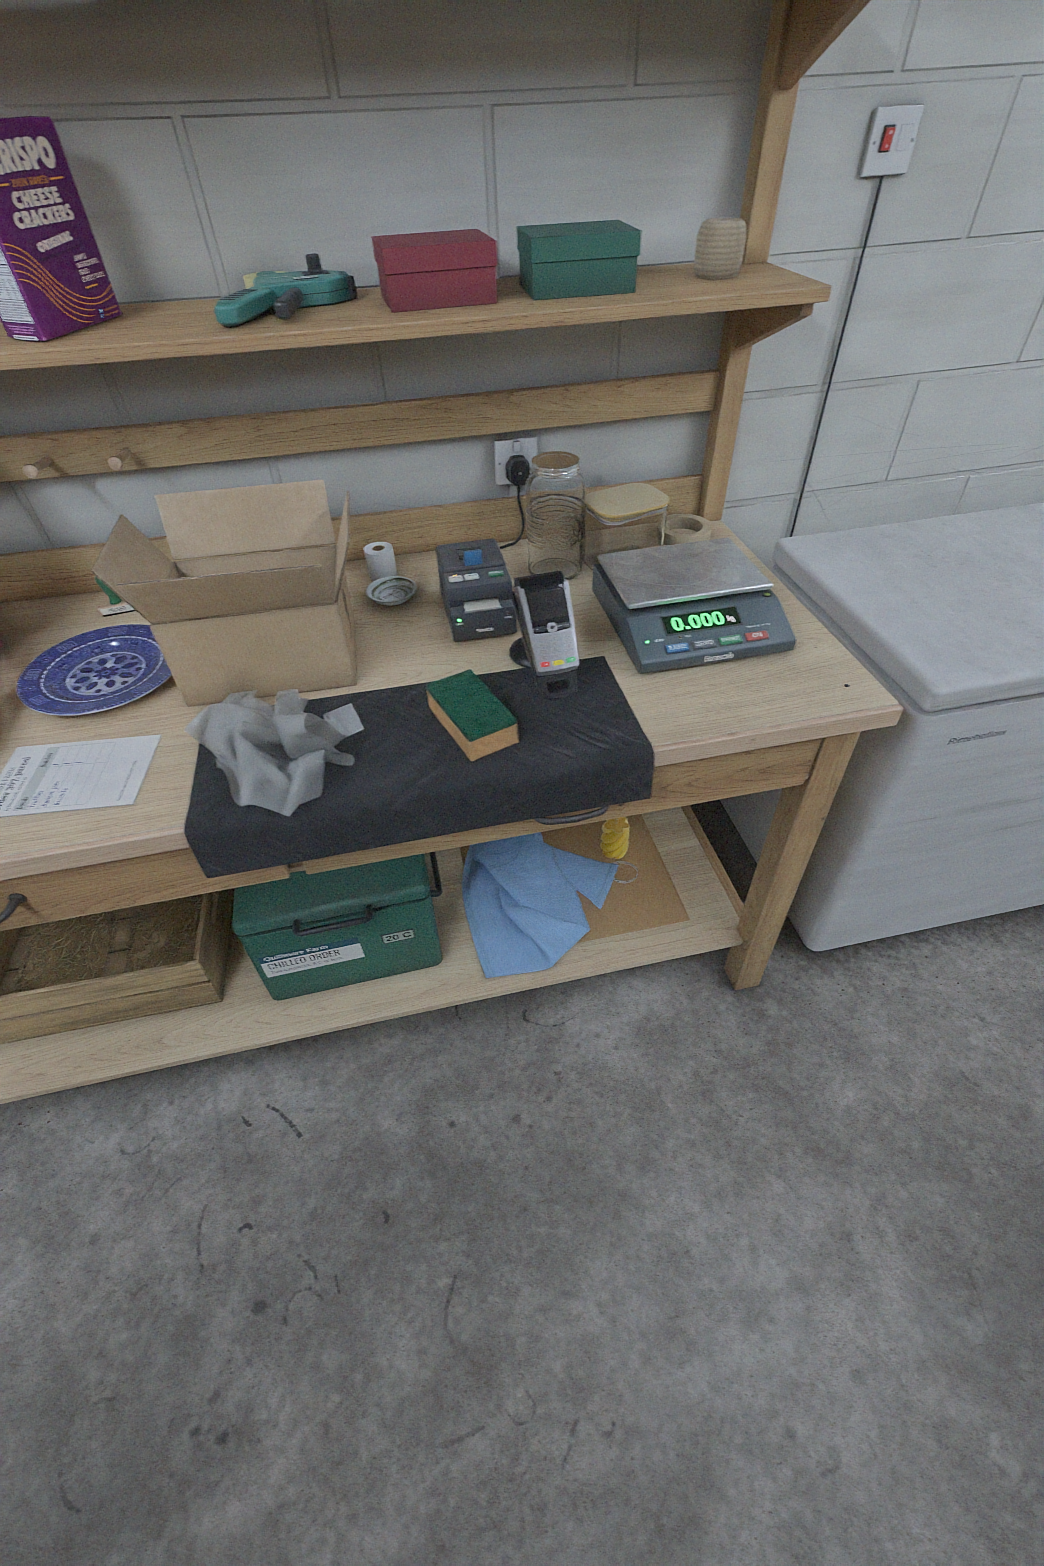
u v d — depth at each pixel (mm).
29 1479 1157
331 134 1062
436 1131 1512
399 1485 1136
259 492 1136
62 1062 1463
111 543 1030
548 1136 1498
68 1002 1441
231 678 1105
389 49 1016
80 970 1574
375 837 1009
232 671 1097
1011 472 1715
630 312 1045
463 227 1168
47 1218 1419
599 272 1062
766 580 1200
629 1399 1199
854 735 1161
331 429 1289
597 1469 1142
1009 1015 1663
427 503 1463
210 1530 1109
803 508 1660
